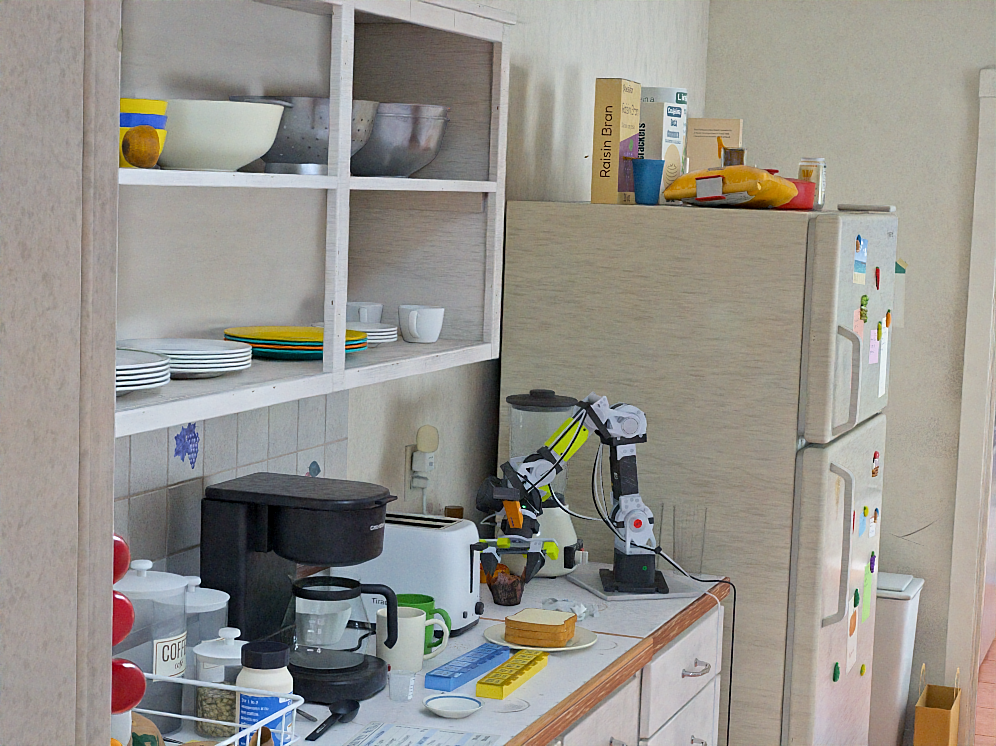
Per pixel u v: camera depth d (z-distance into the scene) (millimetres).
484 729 2768
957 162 5586
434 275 3436
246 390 2527
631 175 4248
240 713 2581
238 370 2761
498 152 3350
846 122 5693
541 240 4096
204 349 2730
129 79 2754
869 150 5675
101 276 513
